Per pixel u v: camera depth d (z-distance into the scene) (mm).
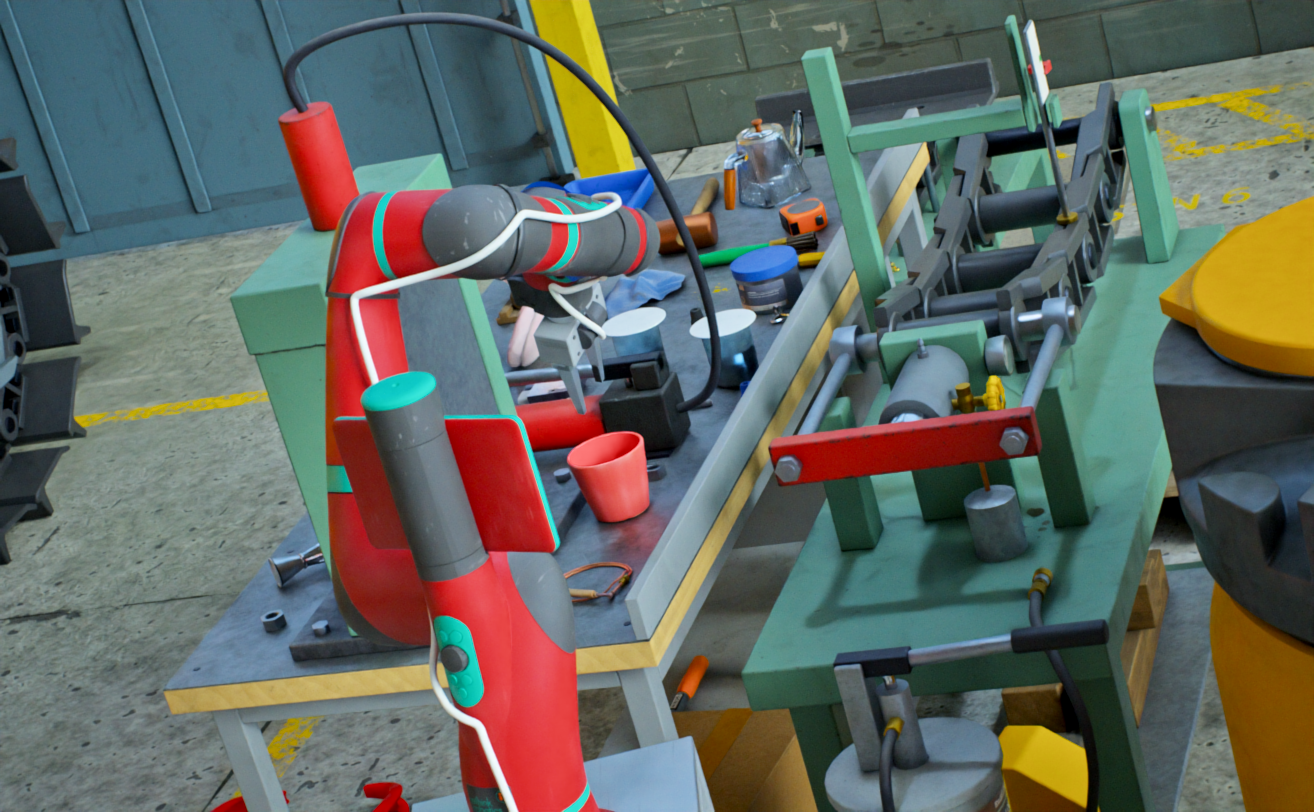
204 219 9066
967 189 4723
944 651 3667
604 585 3992
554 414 4389
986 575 3999
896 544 4157
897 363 4101
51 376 7495
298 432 3869
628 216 3659
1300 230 3462
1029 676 3811
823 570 4142
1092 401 4425
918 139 4496
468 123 8685
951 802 3662
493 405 4232
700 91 8610
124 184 9088
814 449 3919
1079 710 3744
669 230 5109
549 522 3227
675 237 5106
